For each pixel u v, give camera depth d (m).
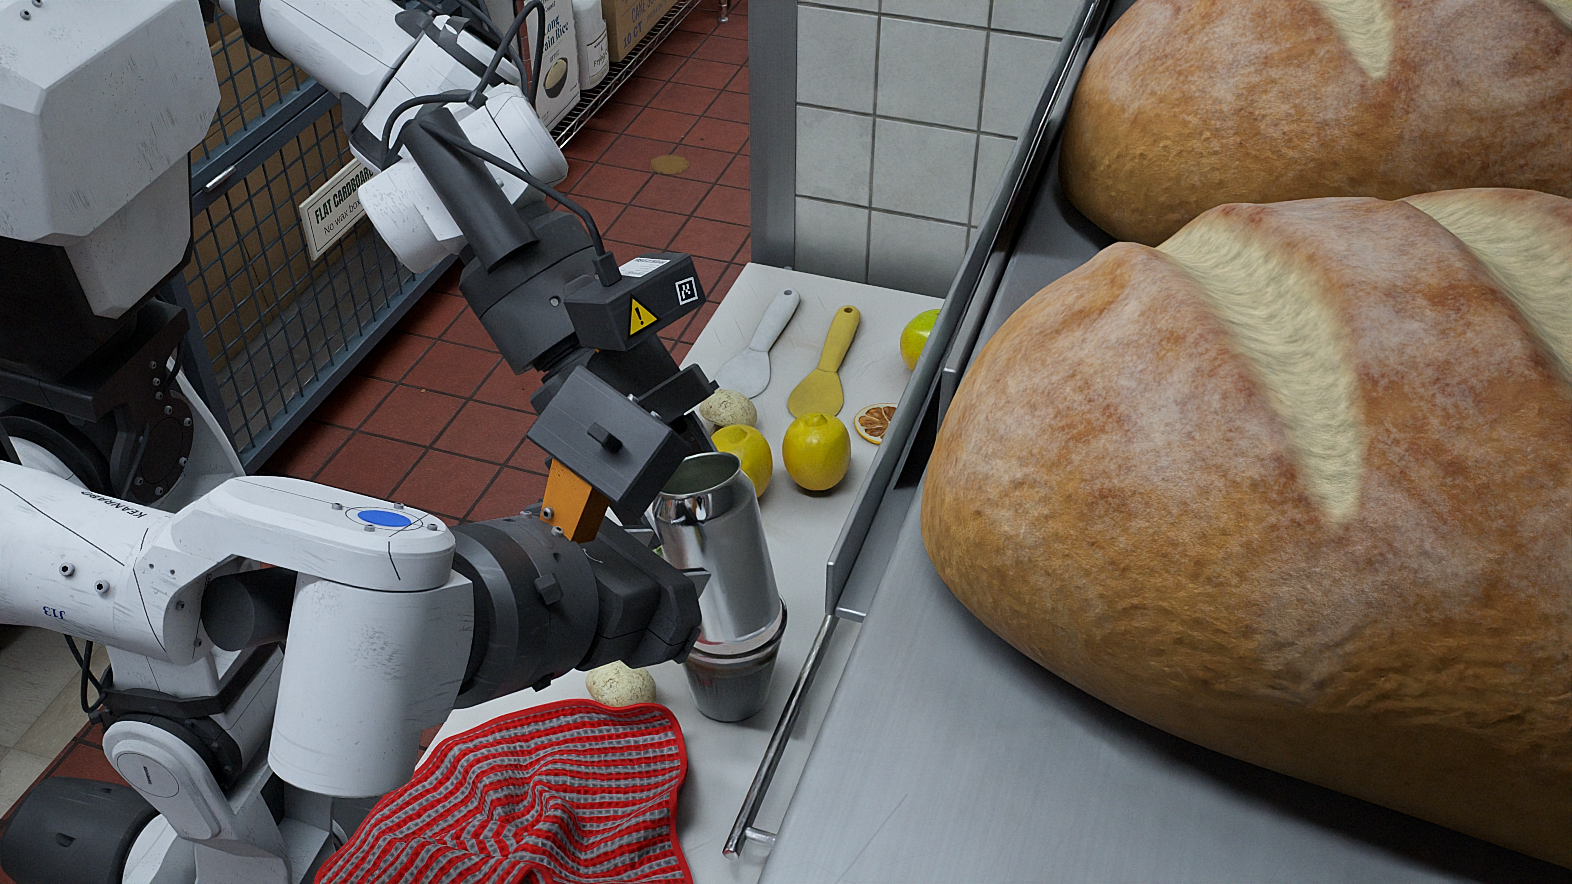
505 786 1.034
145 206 1.074
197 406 1.298
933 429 0.501
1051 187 0.437
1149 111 0.378
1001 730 0.279
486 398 2.869
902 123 1.472
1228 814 0.264
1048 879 0.254
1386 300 0.238
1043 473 0.261
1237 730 0.253
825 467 1.267
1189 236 0.291
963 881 0.253
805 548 1.252
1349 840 0.260
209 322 2.690
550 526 0.742
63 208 0.967
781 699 1.123
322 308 2.893
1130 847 0.259
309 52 1.137
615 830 1.015
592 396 0.730
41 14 0.935
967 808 0.265
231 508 0.622
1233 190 0.367
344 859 1.015
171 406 1.234
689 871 1.000
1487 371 0.226
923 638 0.297
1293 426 0.236
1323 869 0.255
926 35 1.405
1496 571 0.220
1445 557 0.222
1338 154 0.348
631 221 3.383
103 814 1.687
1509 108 0.332
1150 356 0.254
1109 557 0.251
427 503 2.632
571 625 0.719
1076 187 0.407
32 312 1.029
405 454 2.737
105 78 0.973
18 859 1.682
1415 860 0.257
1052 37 1.365
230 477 1.334
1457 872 0.255
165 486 1.260
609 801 1.044
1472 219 0.262
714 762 1.077
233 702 1.397
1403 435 0.227
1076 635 0.264
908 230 1.547
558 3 3.251
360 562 0.613
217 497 0.631
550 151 0.900
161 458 1.241
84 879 1.659
